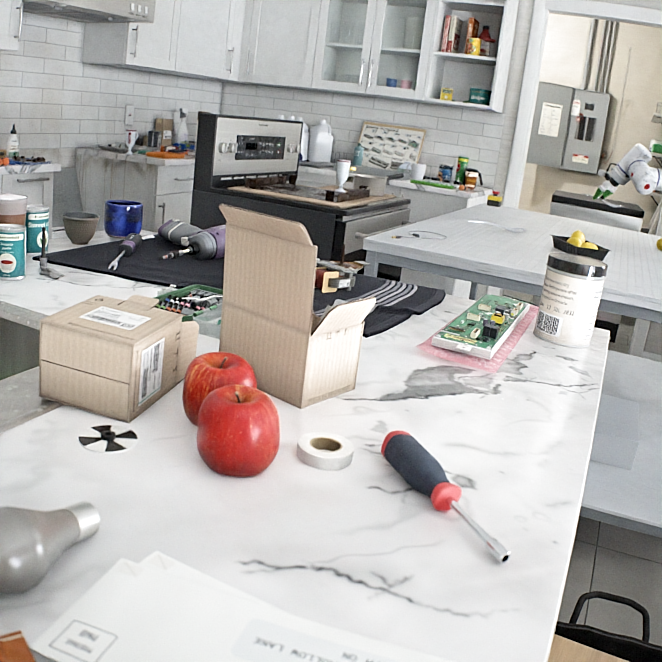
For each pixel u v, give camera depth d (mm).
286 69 4468
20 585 403
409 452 626
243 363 689
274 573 485
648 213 6477
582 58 6393
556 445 751
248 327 797
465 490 633
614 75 6309
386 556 521
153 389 719
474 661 419
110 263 1278
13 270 1107
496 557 524
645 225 6514
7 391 705
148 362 692
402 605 467
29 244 1280
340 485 617
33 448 605
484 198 4331
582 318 1115
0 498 522
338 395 817
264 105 4936
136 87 4185
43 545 415
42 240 1188
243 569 485
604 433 2311
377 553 523
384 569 505
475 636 442
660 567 2143
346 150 4763
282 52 4451
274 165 3095
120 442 636
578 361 1059
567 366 1028
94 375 673
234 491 585
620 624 1851
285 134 3120
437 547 540
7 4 2786
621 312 1887
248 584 469
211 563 486
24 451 598
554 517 602
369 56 4215
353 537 541
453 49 4144
